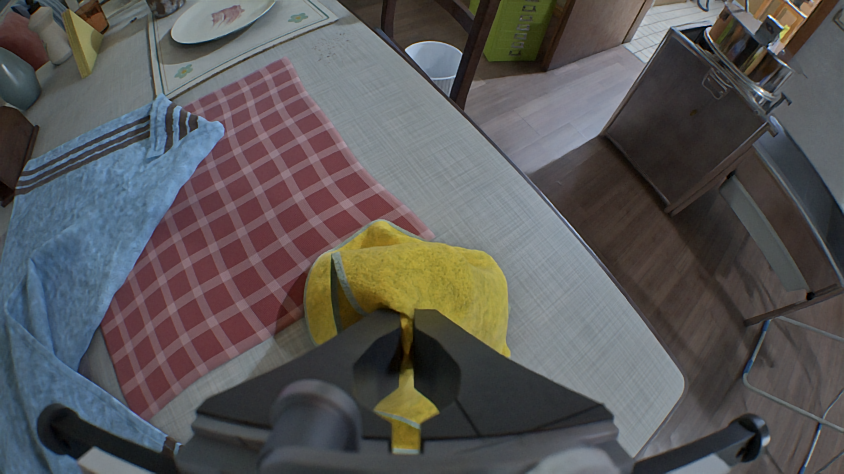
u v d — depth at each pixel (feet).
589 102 4.903
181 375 0.674
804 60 2.966
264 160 1.001
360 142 1.064
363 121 1.107
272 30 1.330
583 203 3.967
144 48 1.291
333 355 0.279
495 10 1.776
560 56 4.951
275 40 1.291
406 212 0.955
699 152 3.194
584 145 4.432
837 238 2.466
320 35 1.338
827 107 2.925
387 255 0.458
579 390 0.765
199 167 0.968
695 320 3.347
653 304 3.415
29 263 0.598
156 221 0.833
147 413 0.603
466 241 0.936
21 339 0.486
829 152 3.176
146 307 0.738
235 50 1.251
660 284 3.542
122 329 0.693
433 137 1.099
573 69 5.288
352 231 0.917
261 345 0.749
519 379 0.249
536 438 0.176
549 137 4.421
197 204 0.906
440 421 0.194
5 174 0.720
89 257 0.743
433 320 0.389
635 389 0.768
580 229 3.790
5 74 0.795
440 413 0.203
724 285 3.604
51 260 0.673
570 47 4.889
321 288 0.749
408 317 0.405
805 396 2.791
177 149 0.927
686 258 3.745
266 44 1.275
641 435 0.705
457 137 1.108
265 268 0.842
